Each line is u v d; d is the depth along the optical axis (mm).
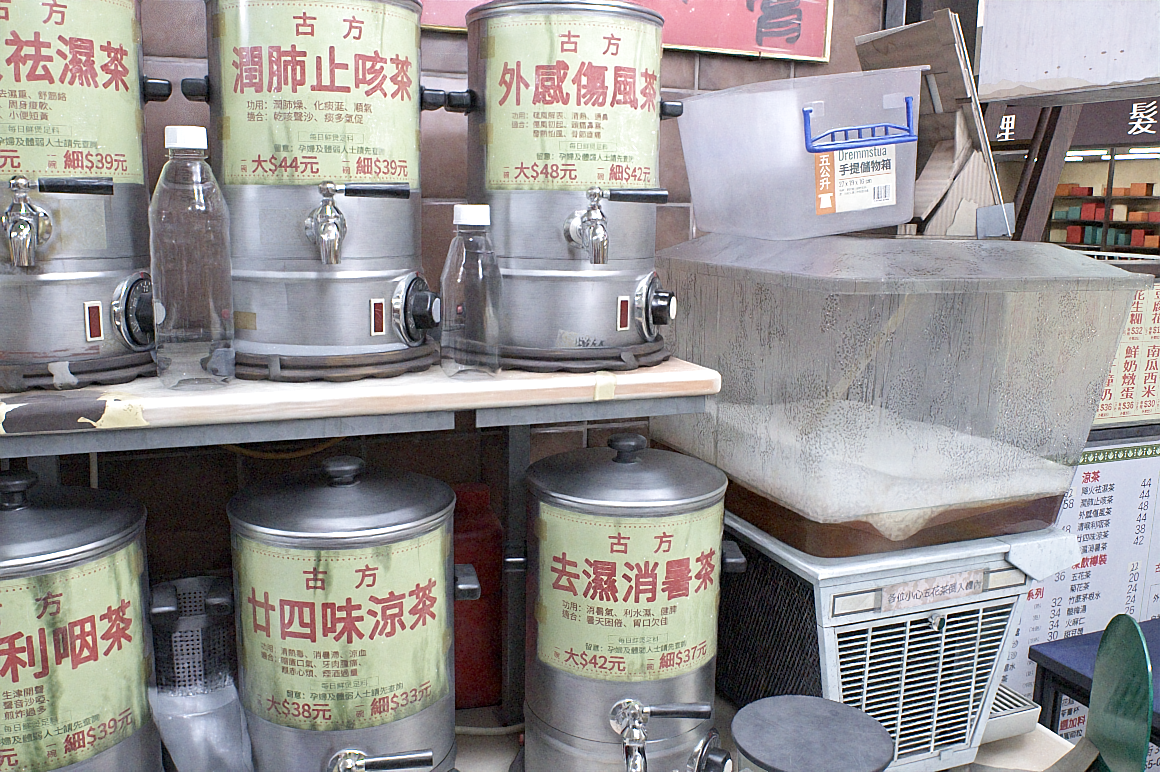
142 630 809
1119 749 963
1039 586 1649
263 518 804
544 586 932
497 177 939
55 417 753
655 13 939
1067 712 1732
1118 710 972
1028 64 1250
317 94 837
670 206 1374
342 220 811
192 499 1207
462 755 1089
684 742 944
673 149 1359
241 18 831
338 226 797
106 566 759
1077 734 1753
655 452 1011
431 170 1243
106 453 1162
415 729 848
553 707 944
